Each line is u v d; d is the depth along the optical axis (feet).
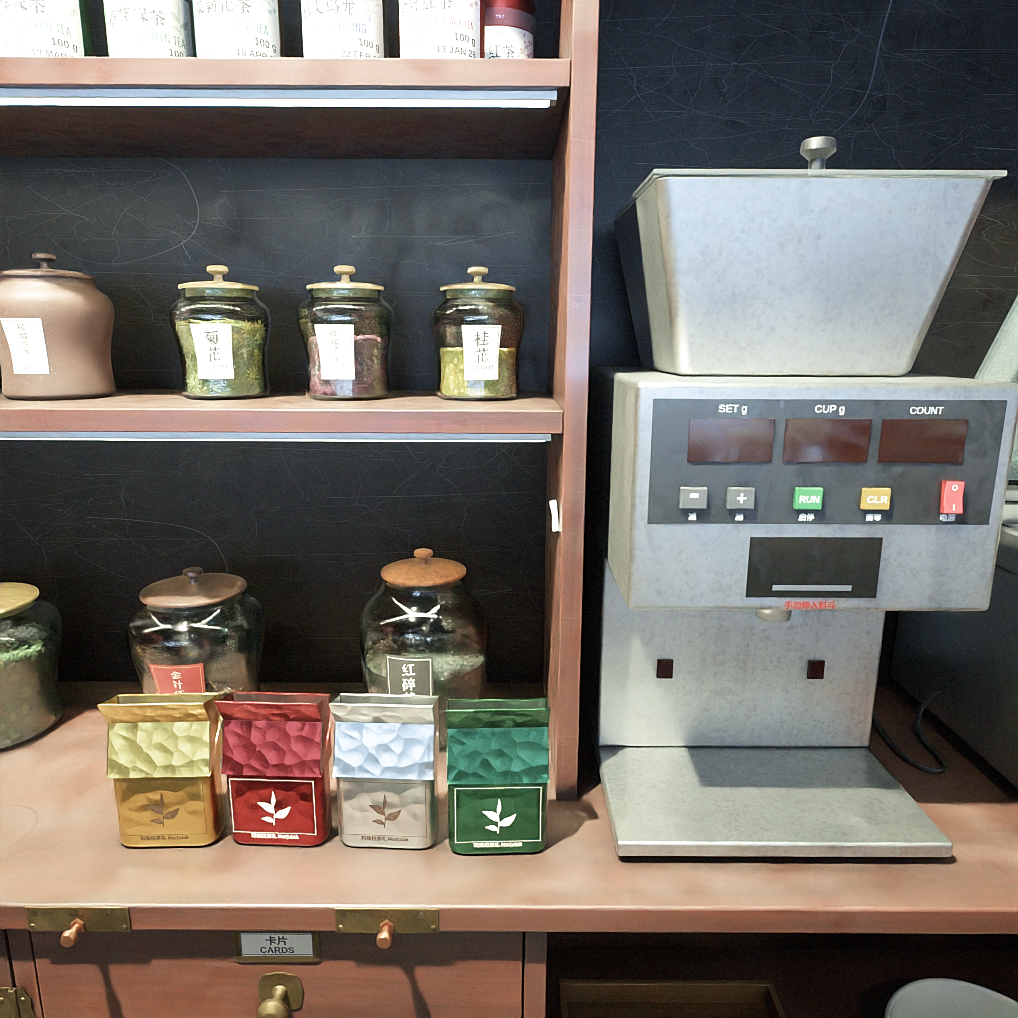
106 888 1.994
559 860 2.108
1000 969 3.367
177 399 2.434
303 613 3.114
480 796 2.077
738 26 2.633
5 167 2.737
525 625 3.125
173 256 2.804
